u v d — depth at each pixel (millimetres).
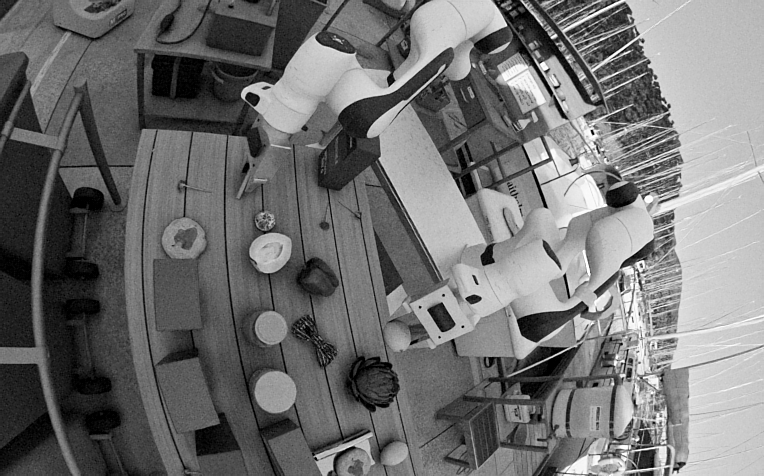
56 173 287
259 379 414
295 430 424
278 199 613
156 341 362
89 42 670
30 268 367
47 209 265
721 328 5762
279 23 1208
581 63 1419
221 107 1213
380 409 629
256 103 393
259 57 951
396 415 652
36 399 212
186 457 318
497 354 1782
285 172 643
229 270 499
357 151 574
